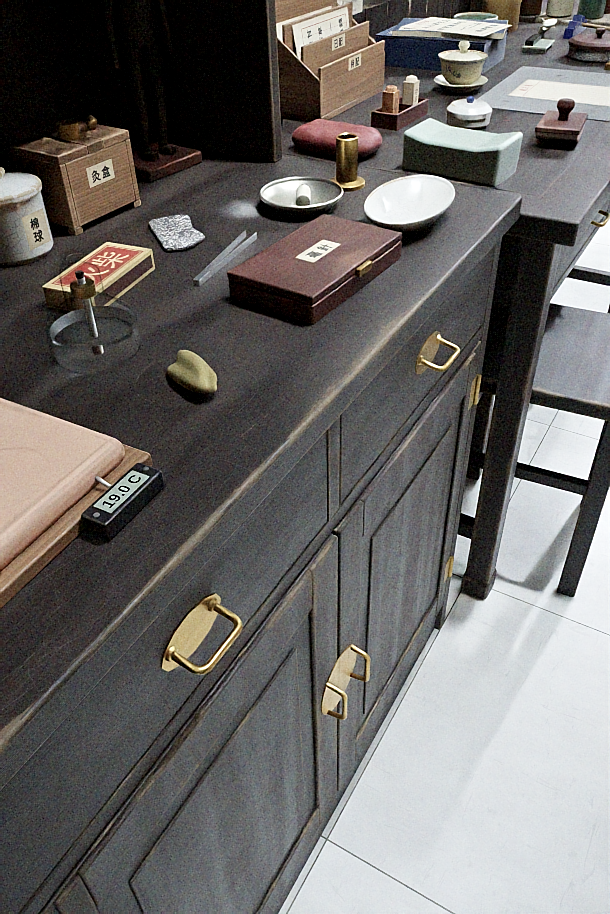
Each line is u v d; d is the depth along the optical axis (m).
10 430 0.521
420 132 1.088
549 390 1.237
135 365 0.639
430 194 0.900
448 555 1.281
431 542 1.120
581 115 1.231
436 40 1.562
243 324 0.689
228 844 0.742
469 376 1.001
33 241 0.790
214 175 1.005
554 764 1.225
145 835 0.565
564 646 1.403
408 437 0.858
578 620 1.448
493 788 1.196
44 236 0.801
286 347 0.656
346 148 0.922
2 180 0.770
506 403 1.198
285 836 0.916
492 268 0.957
